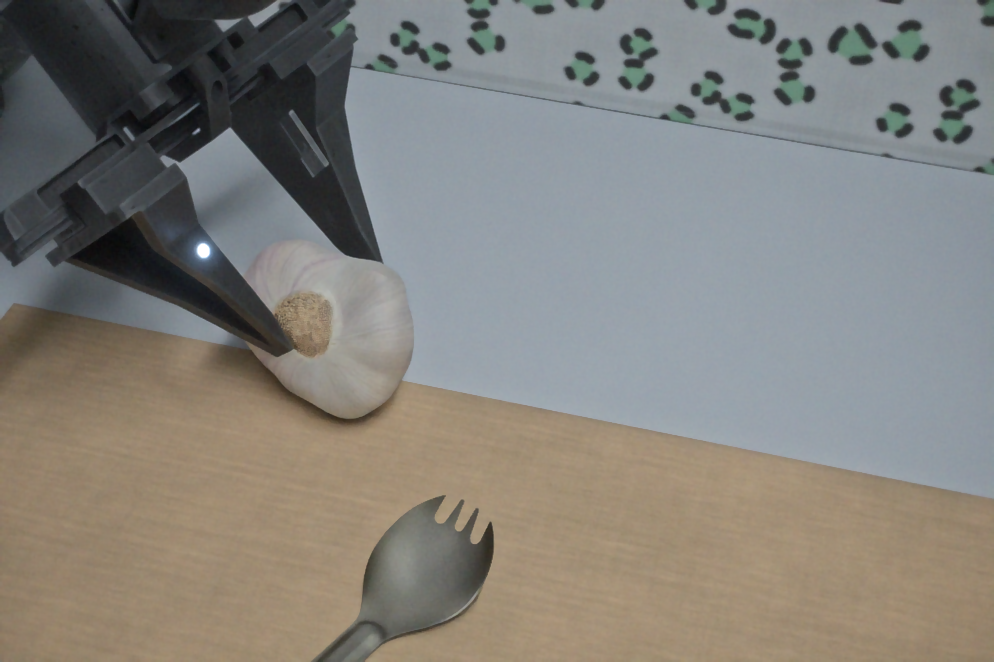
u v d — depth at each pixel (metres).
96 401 0.650
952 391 0.678
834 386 0.677
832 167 0.795
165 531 0.600
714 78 0.803
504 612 0.578
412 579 0.586
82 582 0.581
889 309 0.716
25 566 0.585
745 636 0.574
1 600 0.573
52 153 0.780
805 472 0.635
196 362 0.669
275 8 0.839
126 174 0.580
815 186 0.783
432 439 0.641
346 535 0.602
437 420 0.649
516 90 0.833
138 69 0.595
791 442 0.652
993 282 0.733
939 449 0.652
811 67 0.787
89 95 0.602
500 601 0.581
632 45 0.803
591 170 0.786
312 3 0.665
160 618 0.570
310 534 0.602
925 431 0.659
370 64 0.845
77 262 0.619
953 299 0.723
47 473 0.620
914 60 0.773
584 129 0.812
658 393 0.670
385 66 0.843
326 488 0.619
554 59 0.818
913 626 0.580
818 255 0.743
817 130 0.805
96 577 0.583
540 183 0.777
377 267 0.634
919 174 0.794
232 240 0.735
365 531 0.604
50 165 0.772
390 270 0.638
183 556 0.591
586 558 0.598
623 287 0.721
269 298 0.630
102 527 0.600
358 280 0.628
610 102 0.824
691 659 0.565
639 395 0.669
